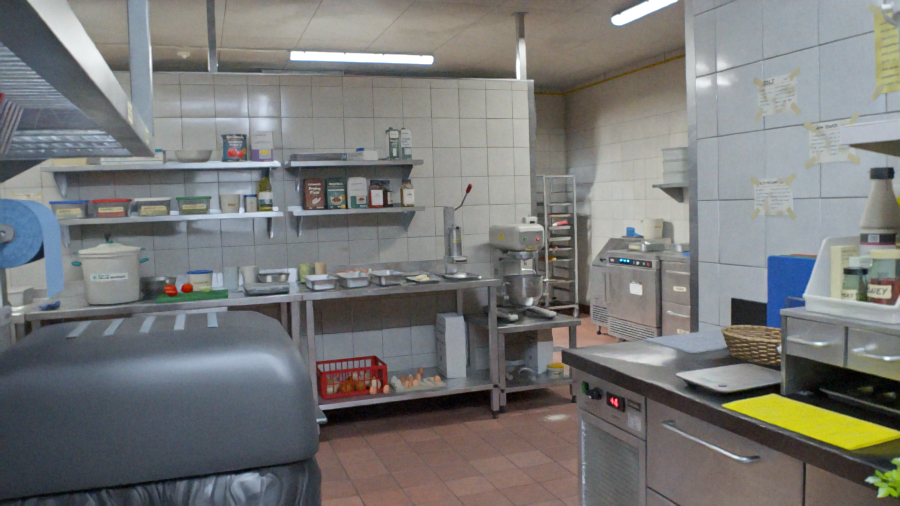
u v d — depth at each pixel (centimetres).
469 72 735.2
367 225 474.6
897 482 86.9
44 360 87.5
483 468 356.8
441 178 490.2
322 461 373.8
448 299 496.5
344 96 464.9
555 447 383.5
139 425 87.8
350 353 475.2
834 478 117.2
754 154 208.4
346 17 503.7
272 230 453.5
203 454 90.4
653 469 167.6
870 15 167.9
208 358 92.4
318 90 459.0
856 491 113.0
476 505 312.7
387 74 730.4
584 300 833.8
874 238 137.7
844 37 175.6
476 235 501.0
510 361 515.0
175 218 406.0
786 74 194.5
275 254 455.4
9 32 36.0
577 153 830.4
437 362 477.2
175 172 432.5
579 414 200.7
